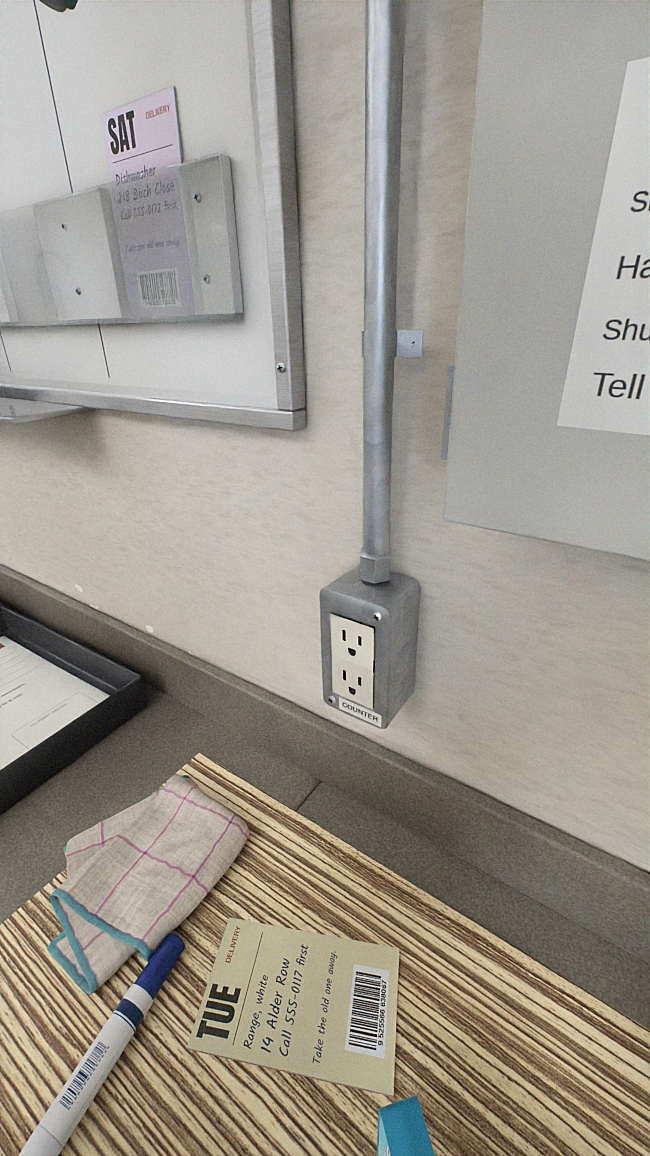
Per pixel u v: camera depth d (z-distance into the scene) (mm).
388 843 431
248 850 427
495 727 366
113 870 396
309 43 270
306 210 305
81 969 340
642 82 147
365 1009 325
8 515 722
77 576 667
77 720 514
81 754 527
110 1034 304
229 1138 277
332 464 363
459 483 225
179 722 569
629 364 173
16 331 512
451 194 258
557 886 367
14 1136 280
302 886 399
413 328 294
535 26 156
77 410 485
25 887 405
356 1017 321
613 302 169
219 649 536
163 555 531
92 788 491
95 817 462
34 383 529
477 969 345
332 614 347
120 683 607
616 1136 274
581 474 195
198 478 453
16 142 410
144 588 579
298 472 384
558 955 353
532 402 195
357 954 353
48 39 353
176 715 579
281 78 273
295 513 401
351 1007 326
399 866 413
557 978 339
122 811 454
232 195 314
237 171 307
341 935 366
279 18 263
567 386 186
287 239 304
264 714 504
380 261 263
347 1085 293
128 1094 294
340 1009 325
